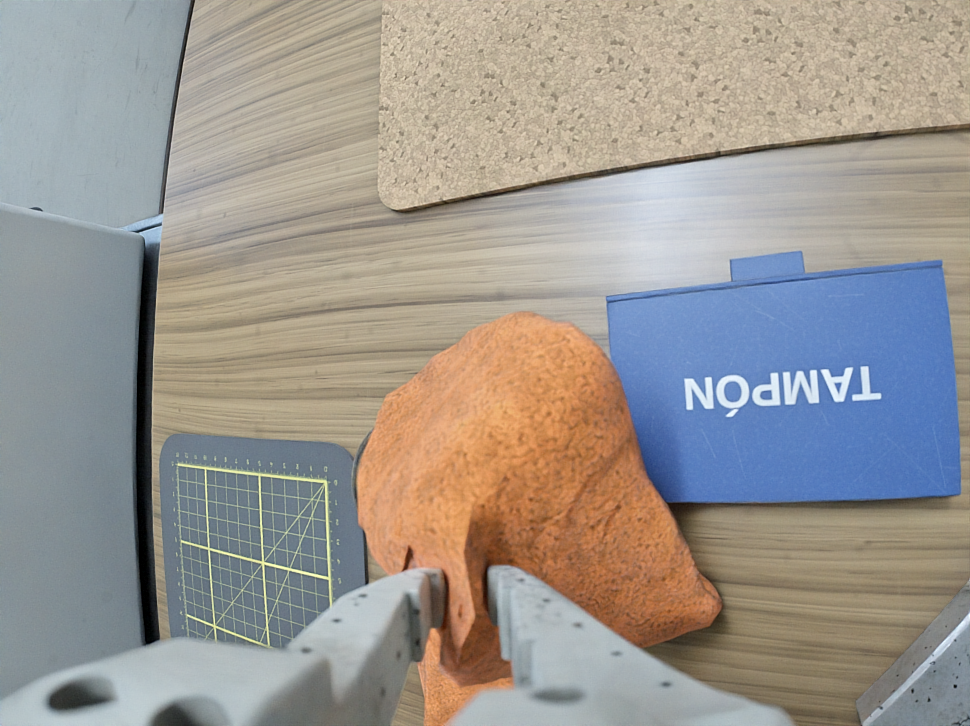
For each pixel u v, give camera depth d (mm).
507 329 138
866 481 150
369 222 262
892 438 147
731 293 172
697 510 188
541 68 220
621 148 203
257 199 302
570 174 212
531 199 224
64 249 350
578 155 211
